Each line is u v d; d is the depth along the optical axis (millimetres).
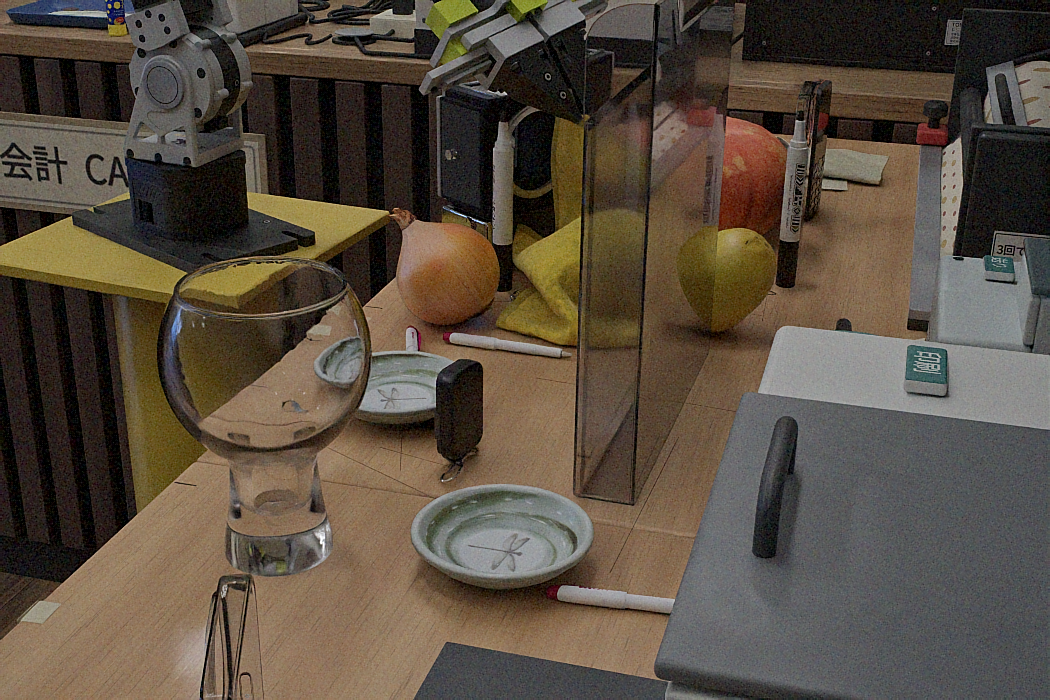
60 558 2218
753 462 510
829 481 497
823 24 1693
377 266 1847
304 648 656
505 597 698
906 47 1676
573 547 717
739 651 401
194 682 631
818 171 1279
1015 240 977
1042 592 431
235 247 1186
